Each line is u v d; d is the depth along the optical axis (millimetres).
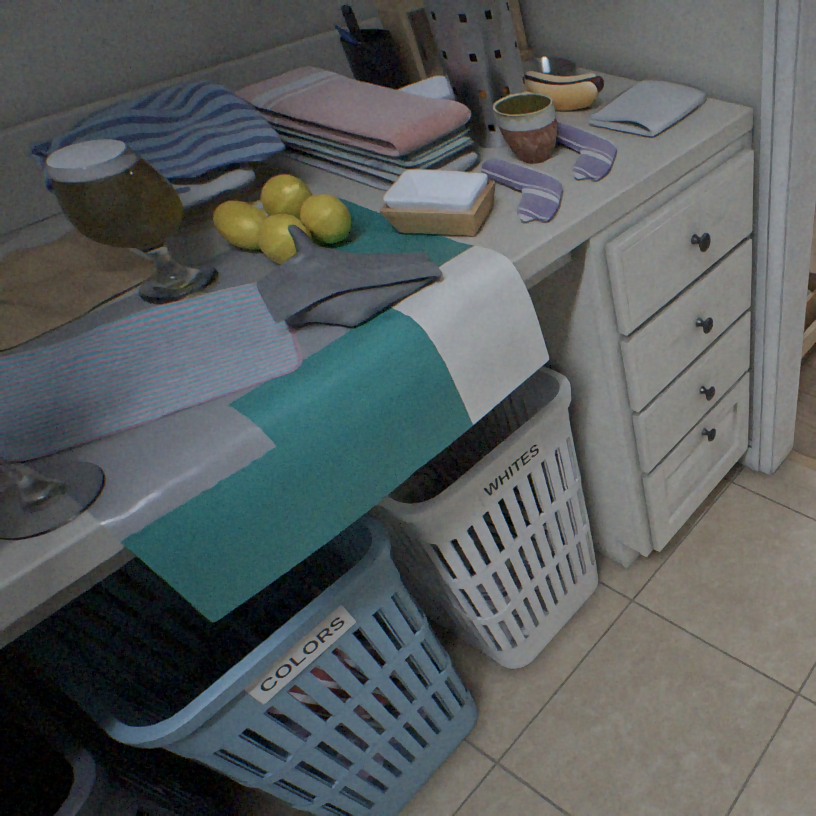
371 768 1139
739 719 1399
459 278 796
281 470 660
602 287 1011
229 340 722
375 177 968
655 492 1400
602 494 1453
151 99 888
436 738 1274
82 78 890
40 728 768
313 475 689
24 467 603
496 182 974
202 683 1380
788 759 1345
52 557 542
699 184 1100
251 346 715
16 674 908
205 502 613
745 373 1567
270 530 671
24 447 616
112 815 768
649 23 1180
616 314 1061
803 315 1564
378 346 721
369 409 721
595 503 1501
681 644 1512
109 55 903
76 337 716
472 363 816
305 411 670
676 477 1467
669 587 1611
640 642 1515
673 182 1057
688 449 1454
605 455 1333
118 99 914
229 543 641
